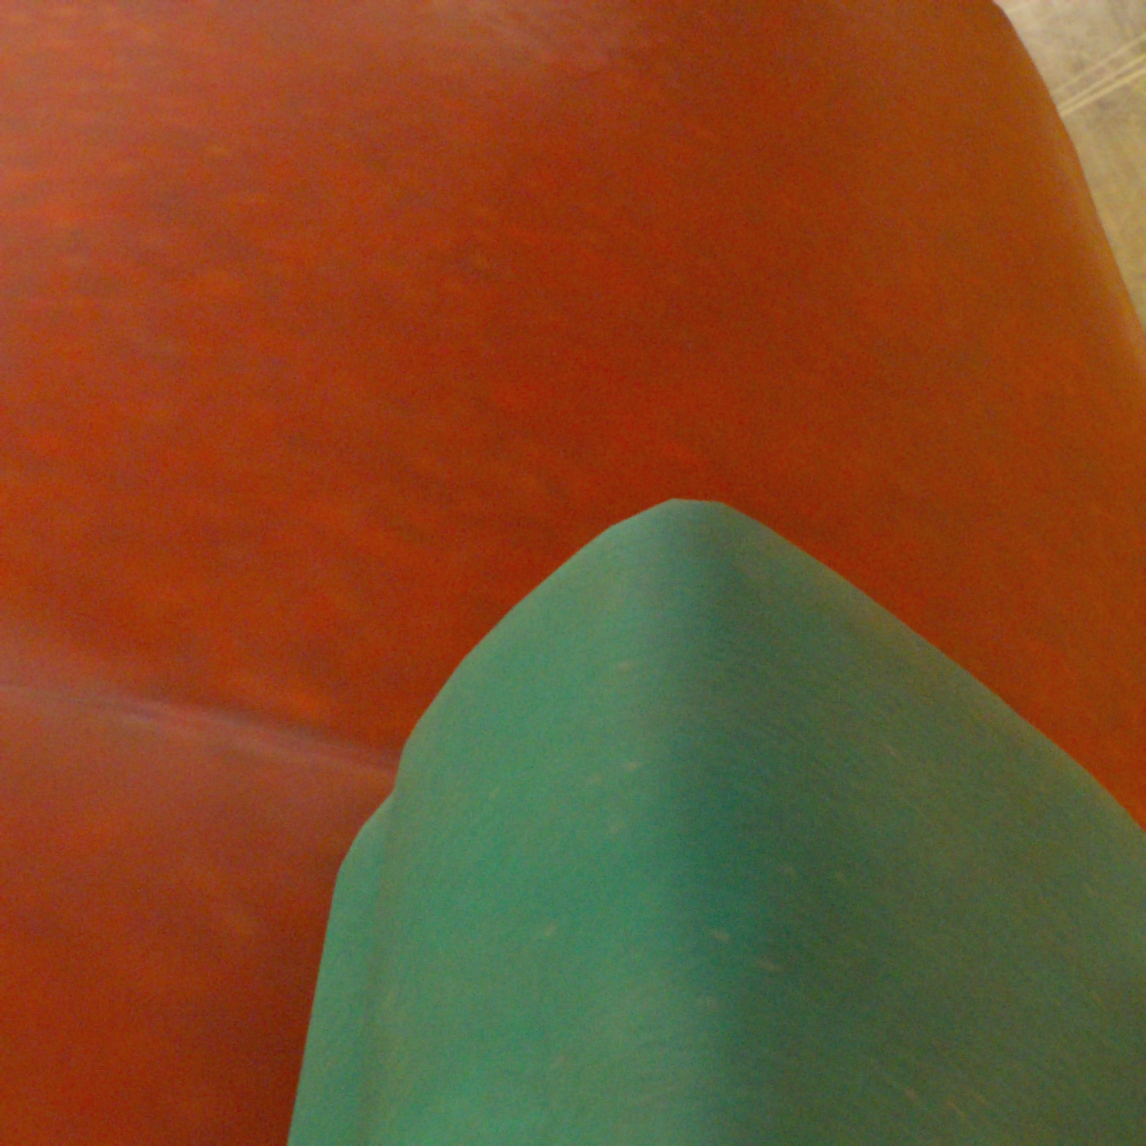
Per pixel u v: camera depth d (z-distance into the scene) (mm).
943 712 57
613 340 106
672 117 126
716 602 54
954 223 138
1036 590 110
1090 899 54
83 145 110
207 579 85
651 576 55
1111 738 104
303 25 122
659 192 119
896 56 153
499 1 130
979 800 54
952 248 134
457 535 91
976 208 142
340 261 105
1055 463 123
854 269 123
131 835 70
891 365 117
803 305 117
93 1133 61
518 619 58
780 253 120
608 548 58
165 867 69
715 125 128
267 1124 63
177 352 97
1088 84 427
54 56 117
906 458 111
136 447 91
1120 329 154
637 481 98
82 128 111
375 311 102
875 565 102
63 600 83
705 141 126
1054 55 426
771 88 135
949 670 61
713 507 60
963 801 53
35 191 106
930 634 100
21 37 119
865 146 137
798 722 50
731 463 102
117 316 98
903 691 56
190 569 86
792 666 53
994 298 133
